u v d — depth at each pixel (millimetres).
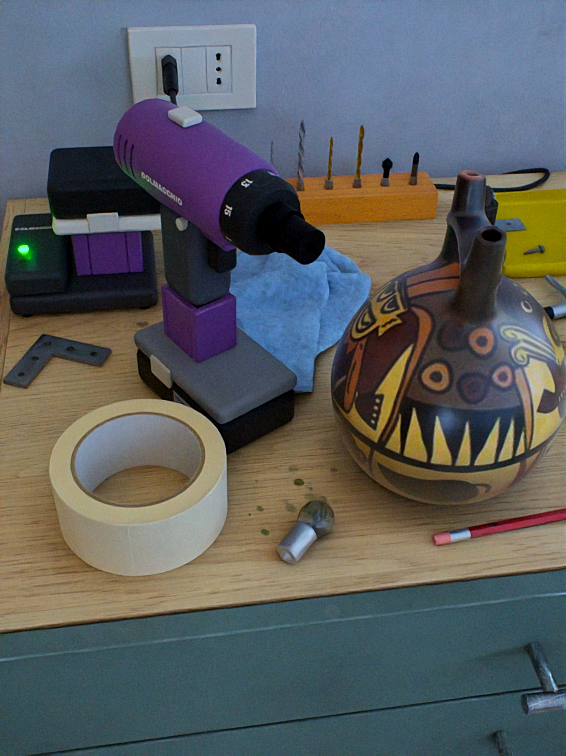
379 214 847
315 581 529
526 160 943
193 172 500
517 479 536
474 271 466
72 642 496
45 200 866
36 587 521
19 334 704
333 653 534
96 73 813
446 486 522
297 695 560
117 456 583
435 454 505
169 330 623
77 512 503
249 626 507
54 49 793
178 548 523
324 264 715
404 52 845
